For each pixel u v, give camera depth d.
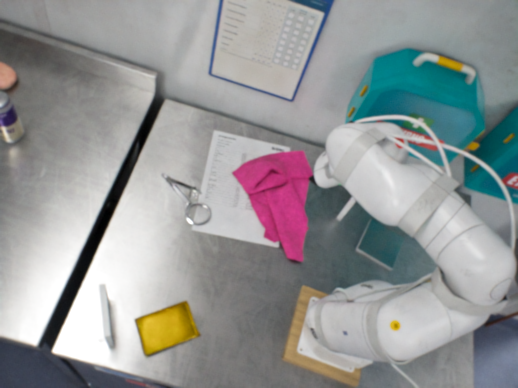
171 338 0.950
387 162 0.602
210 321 1.003
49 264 0.961
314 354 0.993
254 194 1.163
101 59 1.165
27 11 1.153
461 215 0.575
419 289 0.608
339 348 0.689
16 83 1.149
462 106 1.059
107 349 0.933
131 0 1.057
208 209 1.122
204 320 1.001
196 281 1.038
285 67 1.112
